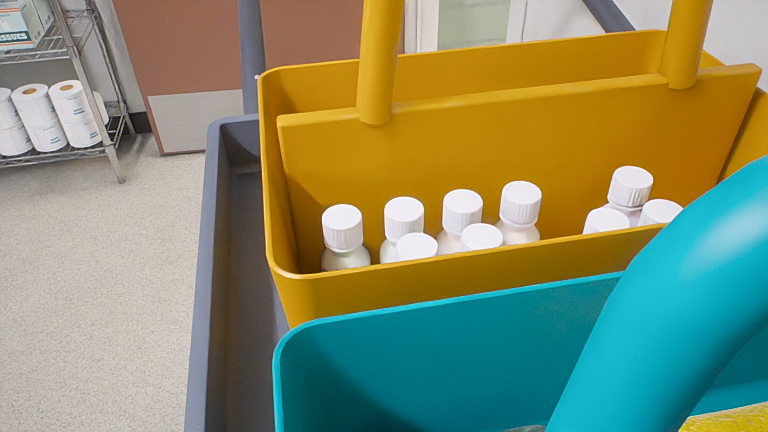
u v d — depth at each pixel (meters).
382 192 0.391
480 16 2.392
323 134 0.355
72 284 1.768
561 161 0.403
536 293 0.269
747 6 0.563
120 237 1.929
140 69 2.058
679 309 0.092
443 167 0.387
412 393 0.294
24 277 1.796
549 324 0.283
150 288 1.748
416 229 0.357
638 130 0.398
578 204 0.431
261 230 0.473
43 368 1.535
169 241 1.908
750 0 0.558
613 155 0.408
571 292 0.273
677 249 0.093
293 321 0.307
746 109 0.404
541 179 0.409
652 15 0.707
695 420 0.286
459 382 0.296
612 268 0.316
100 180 2.178
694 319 0.091
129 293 1.734
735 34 0.582
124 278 1.783
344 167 0.373
